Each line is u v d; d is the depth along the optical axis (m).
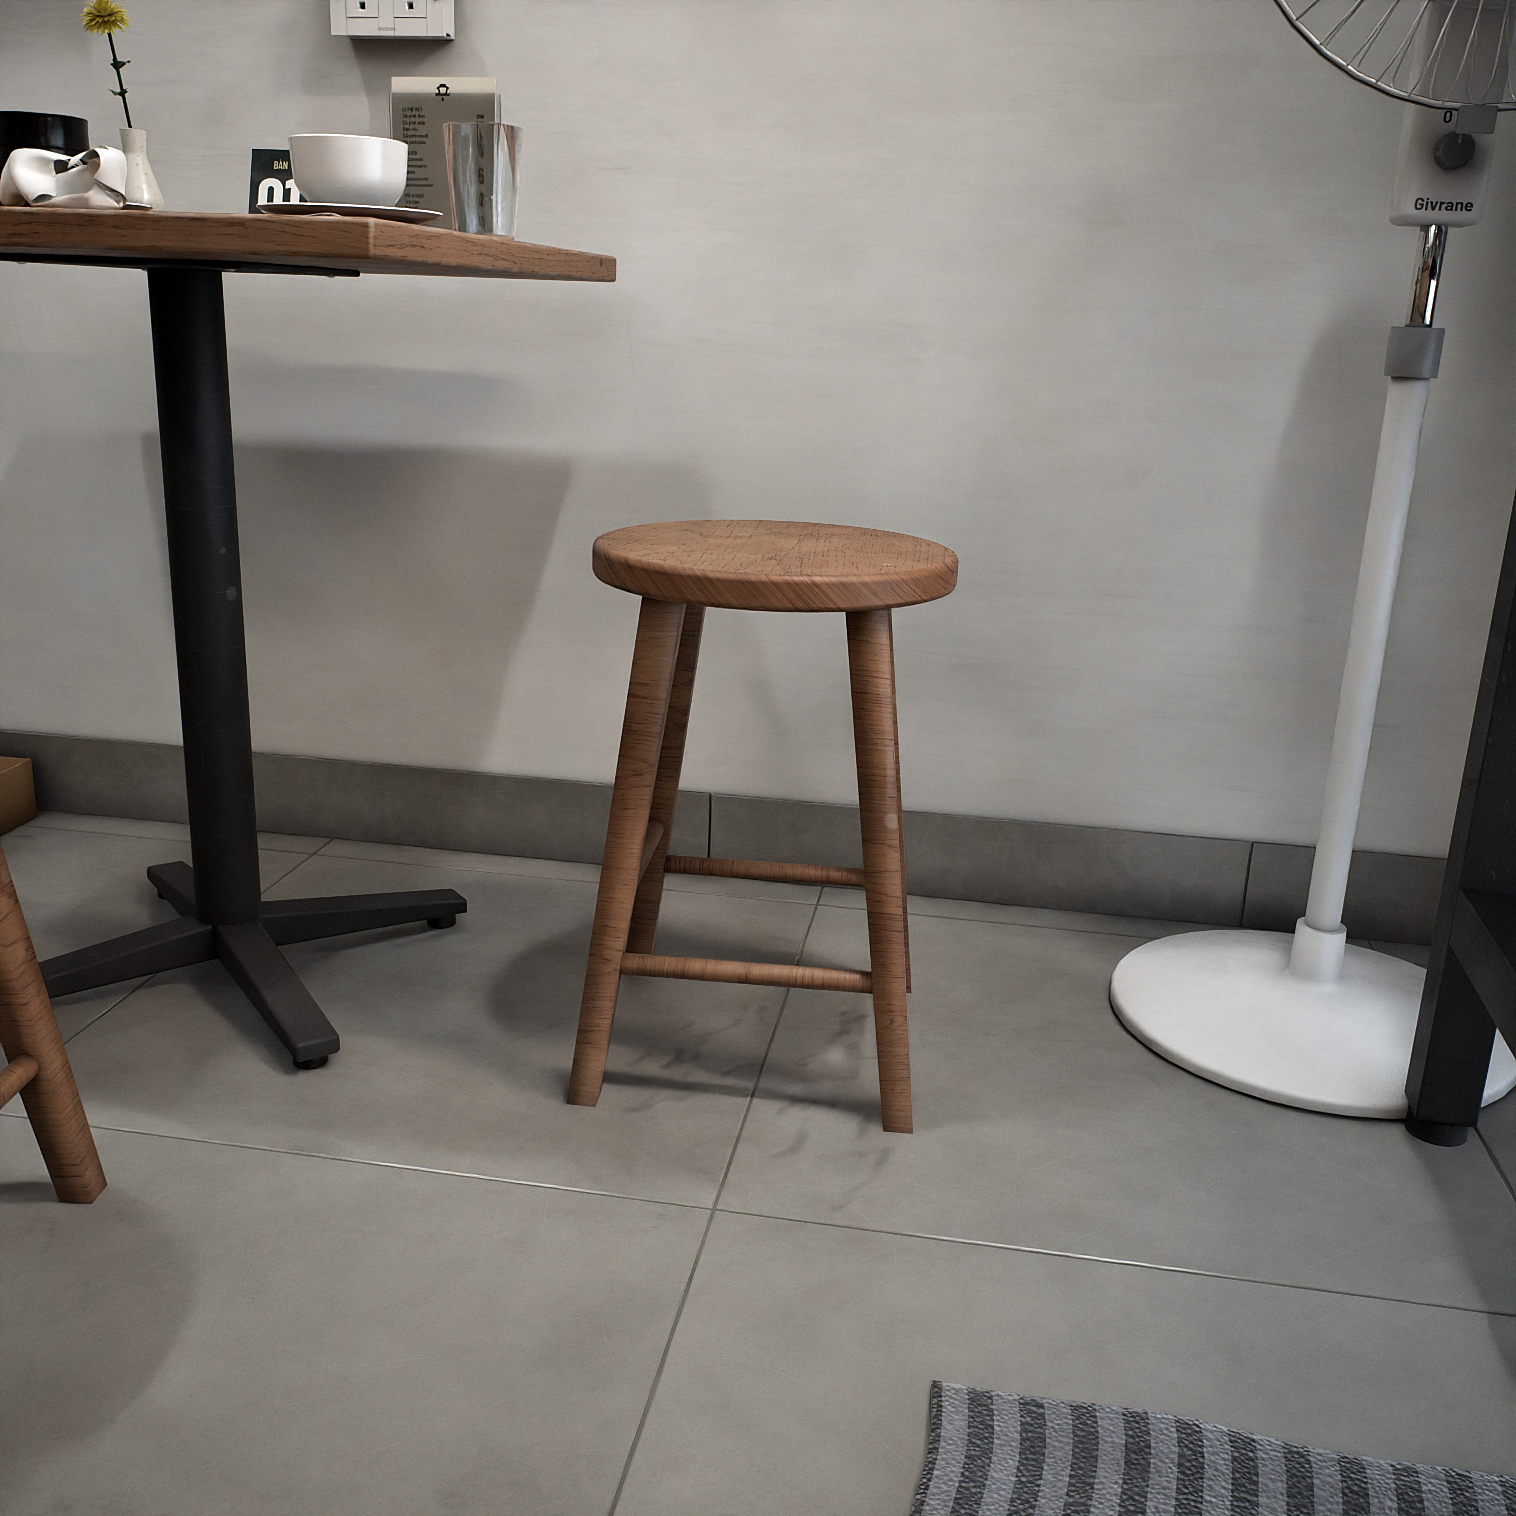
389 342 1.621
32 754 1.838
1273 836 1.607
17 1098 1.200
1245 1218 1.101
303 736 1.773
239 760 1.366
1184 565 1.543
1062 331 1.500
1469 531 1.487
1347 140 1.408
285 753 1.784
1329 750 1.571
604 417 1.604
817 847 1.694
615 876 1.185
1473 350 1.440
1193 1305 1.001
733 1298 0.990
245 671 1.360
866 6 1.447
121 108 1.600
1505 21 1.074
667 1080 1.267
